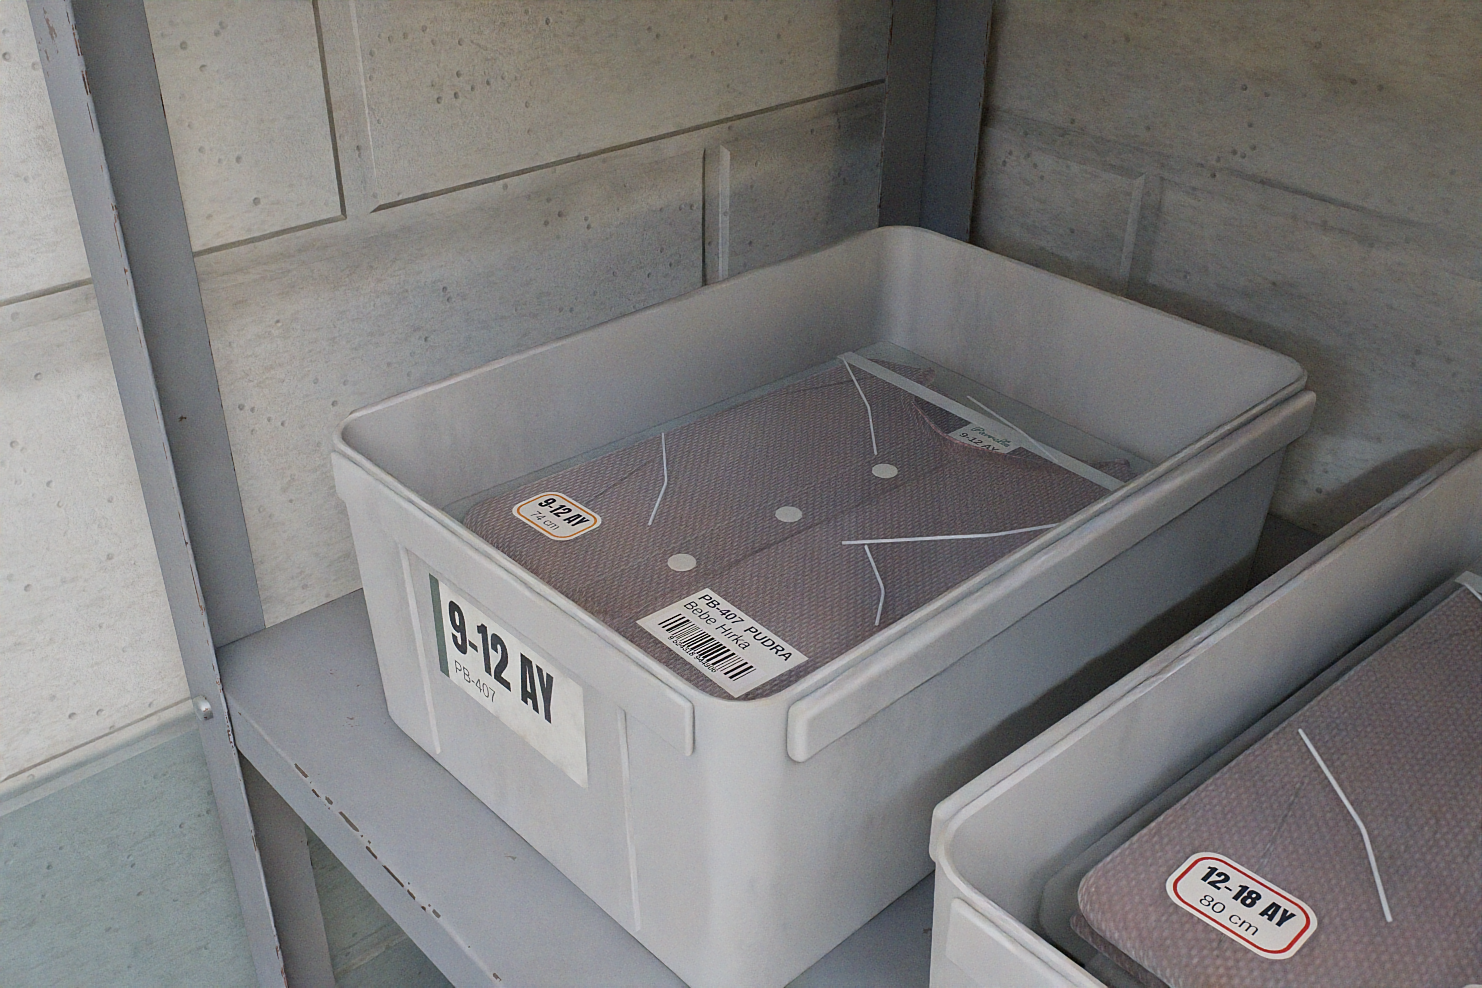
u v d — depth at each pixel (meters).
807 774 0.391
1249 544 0.559
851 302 0.660
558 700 0.426
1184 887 0.340
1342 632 0.454
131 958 0.673
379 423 0.502
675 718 0.372
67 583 0.577
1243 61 0.639
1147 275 0.717
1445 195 0.594
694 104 0.702
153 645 0.615
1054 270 0.756
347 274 0.609
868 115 0.792
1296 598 0.417
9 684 0.577
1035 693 0.475
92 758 0.619
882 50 0.779
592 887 0.461
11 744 0.588
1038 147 0.738
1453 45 0.571
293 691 0.561
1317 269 0.646
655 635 0.456
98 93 0.469
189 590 0.536
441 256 0.638
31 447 0.545
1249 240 0.667
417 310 0.640
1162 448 0.599
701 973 0.427
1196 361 0.574
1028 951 0.299
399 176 0.606
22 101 0.494
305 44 0.555
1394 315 0.627
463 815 0.504
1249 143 0.650
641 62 0.670
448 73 0.603
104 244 0.470
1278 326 0.671
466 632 0.456
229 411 0.596
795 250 0.795
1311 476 0.685
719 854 0.395
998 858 0.350
